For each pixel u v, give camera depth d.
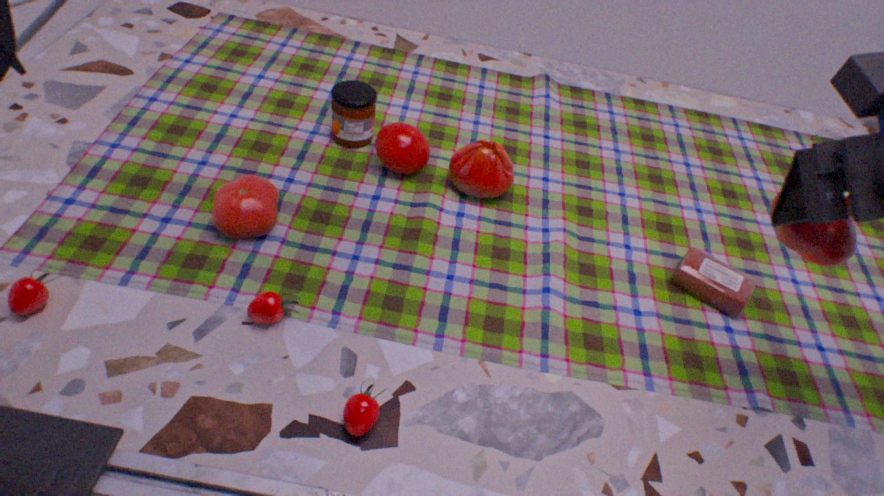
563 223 0.895
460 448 0.633
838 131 1.239
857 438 0.717
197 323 0.691
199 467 0.538
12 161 0.825
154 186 0.832
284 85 1.051
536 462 0.635
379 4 1.239
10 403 0.595
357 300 0.747
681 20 1.191
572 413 0.682
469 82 1.152
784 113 1.258
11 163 0.822
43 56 1.005
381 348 0.705
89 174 0.829
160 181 0.840
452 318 0.750
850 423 0.730
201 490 0.532
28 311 0.654
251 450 0.598
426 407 0.660
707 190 1.023
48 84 0.955
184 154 0.887
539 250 0.856
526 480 0.619
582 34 1.231
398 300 0.757
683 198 0.997
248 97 1.010
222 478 0.535
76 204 0.787
